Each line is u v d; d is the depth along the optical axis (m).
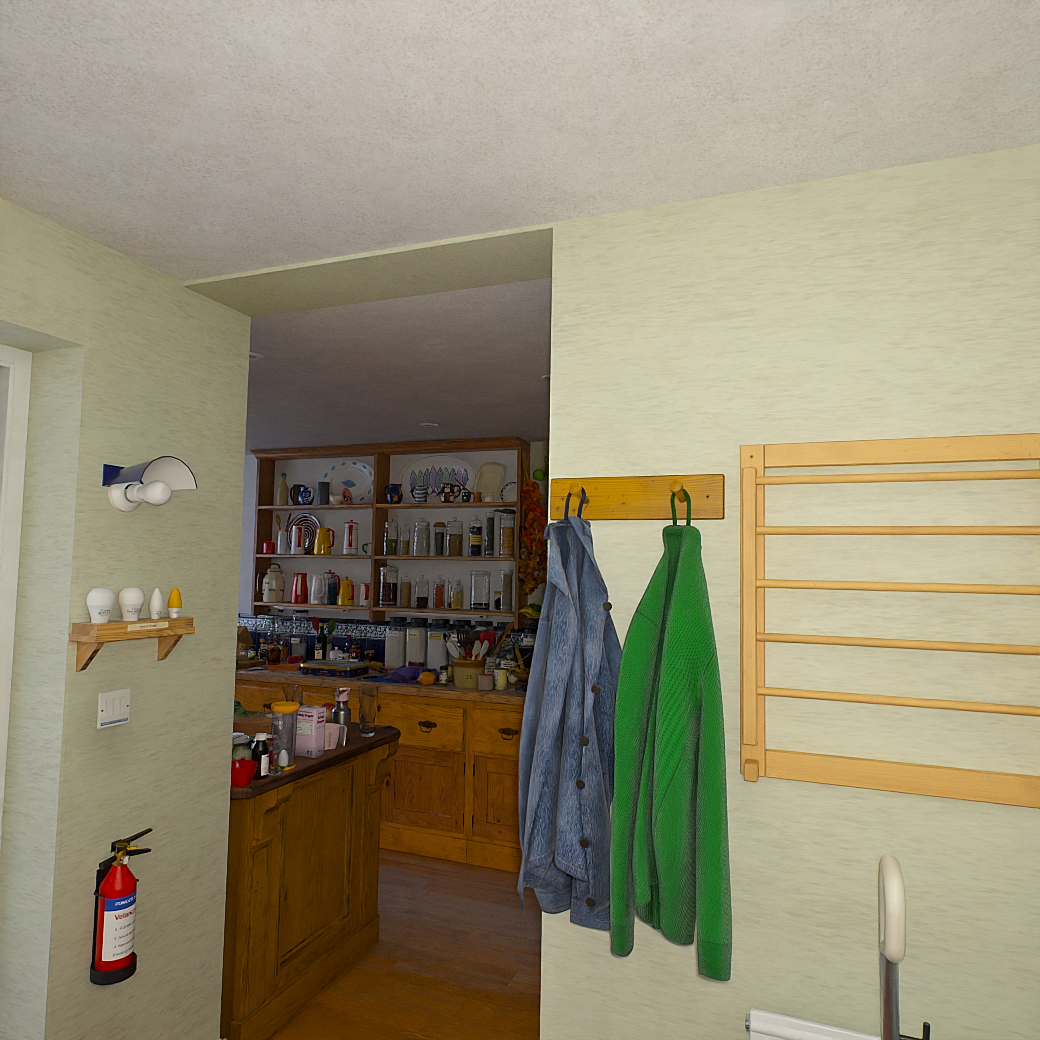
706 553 1.474
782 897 1.380
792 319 1.445
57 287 1.698
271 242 1.777
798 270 1.447
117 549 1.839
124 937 1.748
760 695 1.399
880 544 1.361
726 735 1.436
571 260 1.623
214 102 1.239
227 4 1.020
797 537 1.414
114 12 1.039
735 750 1.428
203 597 2.099
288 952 2.542
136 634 1.786
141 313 1.911
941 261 1.356
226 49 1.110
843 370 1.405
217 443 2.152
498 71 1.148
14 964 1.705
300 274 1.940
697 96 1.200
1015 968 1.242
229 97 1.225
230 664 2.194
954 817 1.289
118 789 1.837
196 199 1.572
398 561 4.823
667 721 1.295
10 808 1.745
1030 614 1.269
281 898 2.487
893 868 1.123
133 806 1.877
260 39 1.087
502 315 2.263
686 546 1.429
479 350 2.635
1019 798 1.239
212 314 2.138
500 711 3.808
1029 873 1.244
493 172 1.443
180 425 2.026
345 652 4.821
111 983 1.719
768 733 1.409
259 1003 2.378
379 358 2.761
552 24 1.047
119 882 1.752
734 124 1.273
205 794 2.100
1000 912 1.255
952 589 1.275
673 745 1.277
